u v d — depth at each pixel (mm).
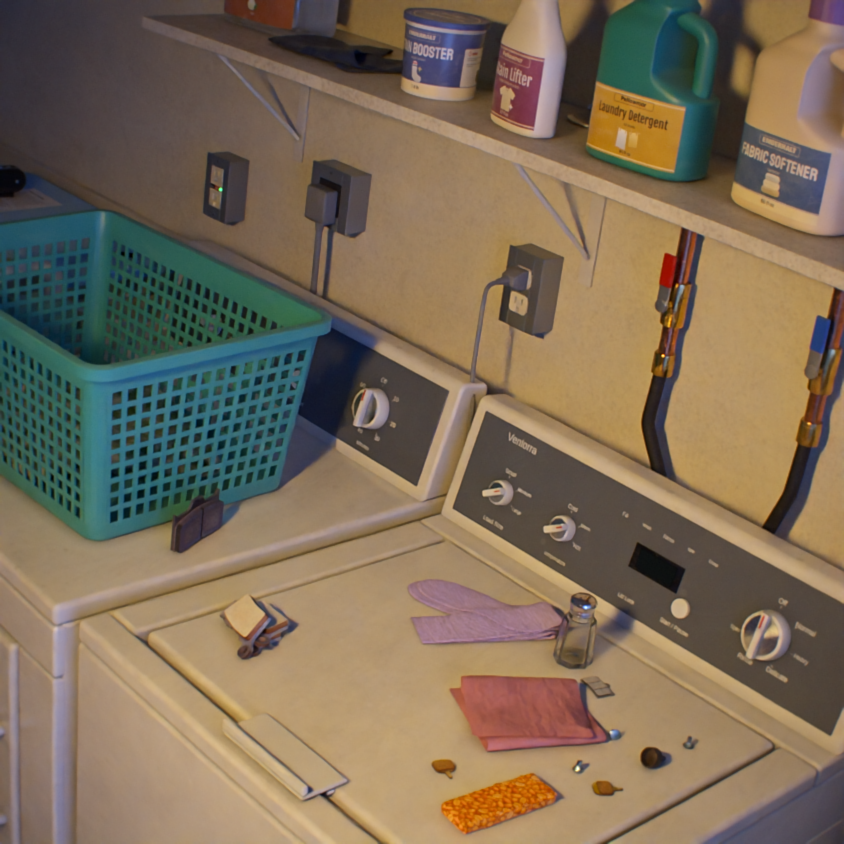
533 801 1542
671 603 1873
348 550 2016
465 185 2291
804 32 1594
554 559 2002
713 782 1643
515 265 2180
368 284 2500
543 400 2251
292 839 1514
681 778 1631
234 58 2193
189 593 1863
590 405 2183
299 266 2628
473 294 2321
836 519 1900
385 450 2225
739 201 1685
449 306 2365
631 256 2076
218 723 1623
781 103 1611
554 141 1868
